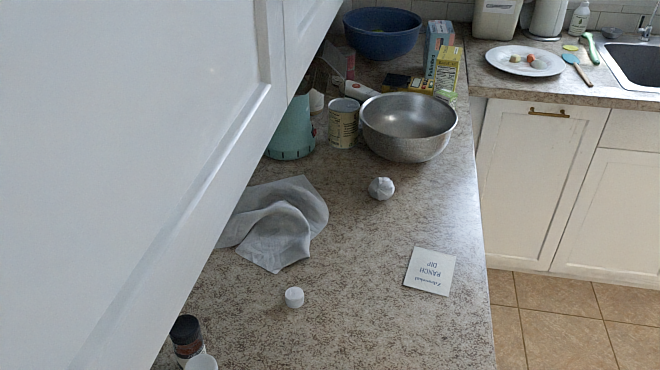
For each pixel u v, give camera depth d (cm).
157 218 28.3
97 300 23.3
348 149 131.0
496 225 196.7
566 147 171.7
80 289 21.9
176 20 27.8
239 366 79.3
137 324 25.7
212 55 33.4
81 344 22.4
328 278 94.5
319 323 86.1
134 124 24.7
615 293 211.3
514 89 161.2
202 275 94.8
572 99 159.7
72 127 20.2
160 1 25.9
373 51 169.5
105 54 21.8
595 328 196.7
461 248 101.4
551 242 195.9
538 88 161.6
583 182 177.8
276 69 46.6
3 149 16.8
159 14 25.9
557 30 195.3
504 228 196.9
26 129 17.7
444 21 165.1
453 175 122.0
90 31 20.6
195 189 32.3
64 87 19.4
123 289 25.2
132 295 25.3
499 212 192.7
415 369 79.2
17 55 16.9
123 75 23.3
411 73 170.0
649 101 155.8
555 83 164.8
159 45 26.3
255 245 100.7
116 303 24.6
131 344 25.3
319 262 97.8
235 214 108.3
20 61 17.1
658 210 180.0
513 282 215.7
